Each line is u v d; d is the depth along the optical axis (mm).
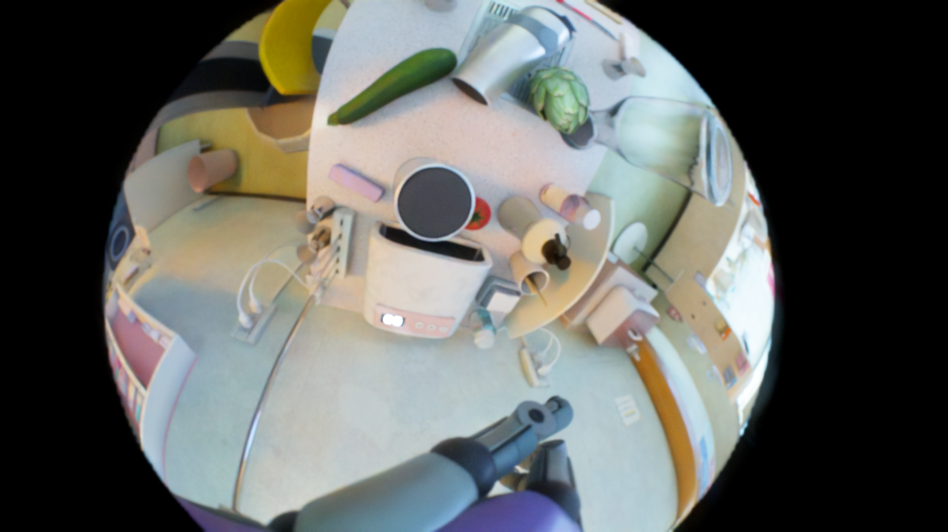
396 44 146
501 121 234
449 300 350
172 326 234
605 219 306
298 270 537
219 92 168
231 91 212
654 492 198
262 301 390
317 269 404
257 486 148
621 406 475
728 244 430
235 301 377
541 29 83
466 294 349
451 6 91
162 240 354
